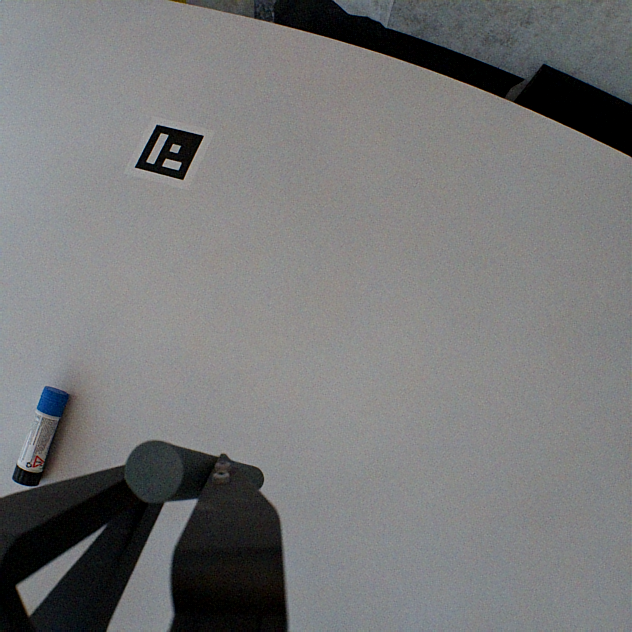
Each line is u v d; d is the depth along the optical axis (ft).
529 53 1.625
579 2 1.323
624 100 1.650
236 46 1.508
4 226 1.301
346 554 1.197
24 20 1.475
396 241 1.396
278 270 1.345
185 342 1.280
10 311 1.250
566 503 1.273
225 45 1.506
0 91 1.402
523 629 1.184
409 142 1.476
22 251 1.290
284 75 1.494
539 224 1.457
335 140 1.453
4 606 0.196
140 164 1.380
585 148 1.551
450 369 1.328
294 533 1.198
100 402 1.224
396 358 1.322
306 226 1.381
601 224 1.485
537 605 1.202
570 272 1.432
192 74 1.468
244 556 0.210
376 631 1.156
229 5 2.160
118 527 0.353
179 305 1.300
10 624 0.199
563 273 1.428
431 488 1.253
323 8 1.828
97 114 1.408
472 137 1.505
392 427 1.280
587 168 1.531
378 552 1.205
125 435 1.212
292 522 1.204
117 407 1.226
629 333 1.408
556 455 1.302
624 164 1.557
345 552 1.198
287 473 1.231
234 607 0.196
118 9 1.514
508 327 1.371
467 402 1.313
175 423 1.232
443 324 1.354
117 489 0.327
